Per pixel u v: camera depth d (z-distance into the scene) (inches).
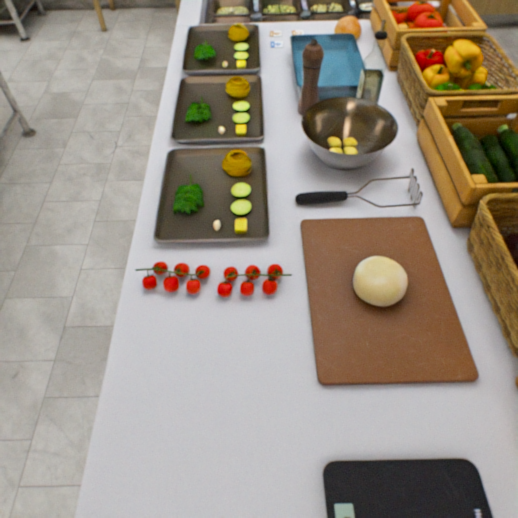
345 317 30.04
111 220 85.74
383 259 30.56
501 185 31.76
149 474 24.58
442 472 23.72
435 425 25.94
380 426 25.96
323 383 27.26
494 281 29.94
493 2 125.17
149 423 26.34
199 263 33.84
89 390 64.38
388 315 30.07
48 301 74.24
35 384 65.12
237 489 24.02
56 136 103.06
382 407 26.66
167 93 48.87
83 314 72.51
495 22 132.20
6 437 60.43
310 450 25.21
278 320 30.57
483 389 27.23
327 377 27.39
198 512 23.37
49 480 56.94
